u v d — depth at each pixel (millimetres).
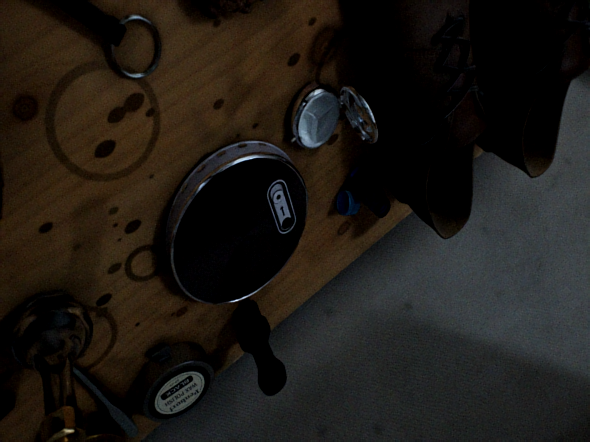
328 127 373
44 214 289
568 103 580
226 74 305
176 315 410
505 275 489
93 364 386
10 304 311
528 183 538
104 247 327
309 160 394
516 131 432
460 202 436
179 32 272
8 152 257
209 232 346
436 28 310
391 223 527
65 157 276
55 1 218
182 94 295
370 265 543
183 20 270
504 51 408
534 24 370
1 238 282
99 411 424
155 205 331
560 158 543
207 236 347
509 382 434
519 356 443
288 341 523
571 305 453
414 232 549
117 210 316
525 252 495
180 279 356
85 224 309
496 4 391
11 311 314
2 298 305
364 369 481
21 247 292
